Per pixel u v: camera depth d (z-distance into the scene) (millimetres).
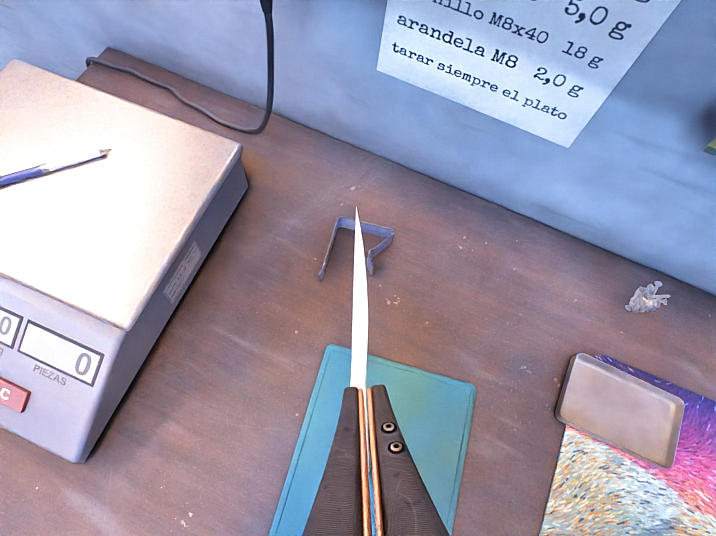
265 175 606
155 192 466
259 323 529
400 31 459
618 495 478
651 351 545
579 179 522
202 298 536
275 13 505
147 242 444
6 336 435
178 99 646
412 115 548
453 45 448
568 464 487
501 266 576
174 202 463
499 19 407
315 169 614
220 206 521
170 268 465
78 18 658
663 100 406
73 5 638
